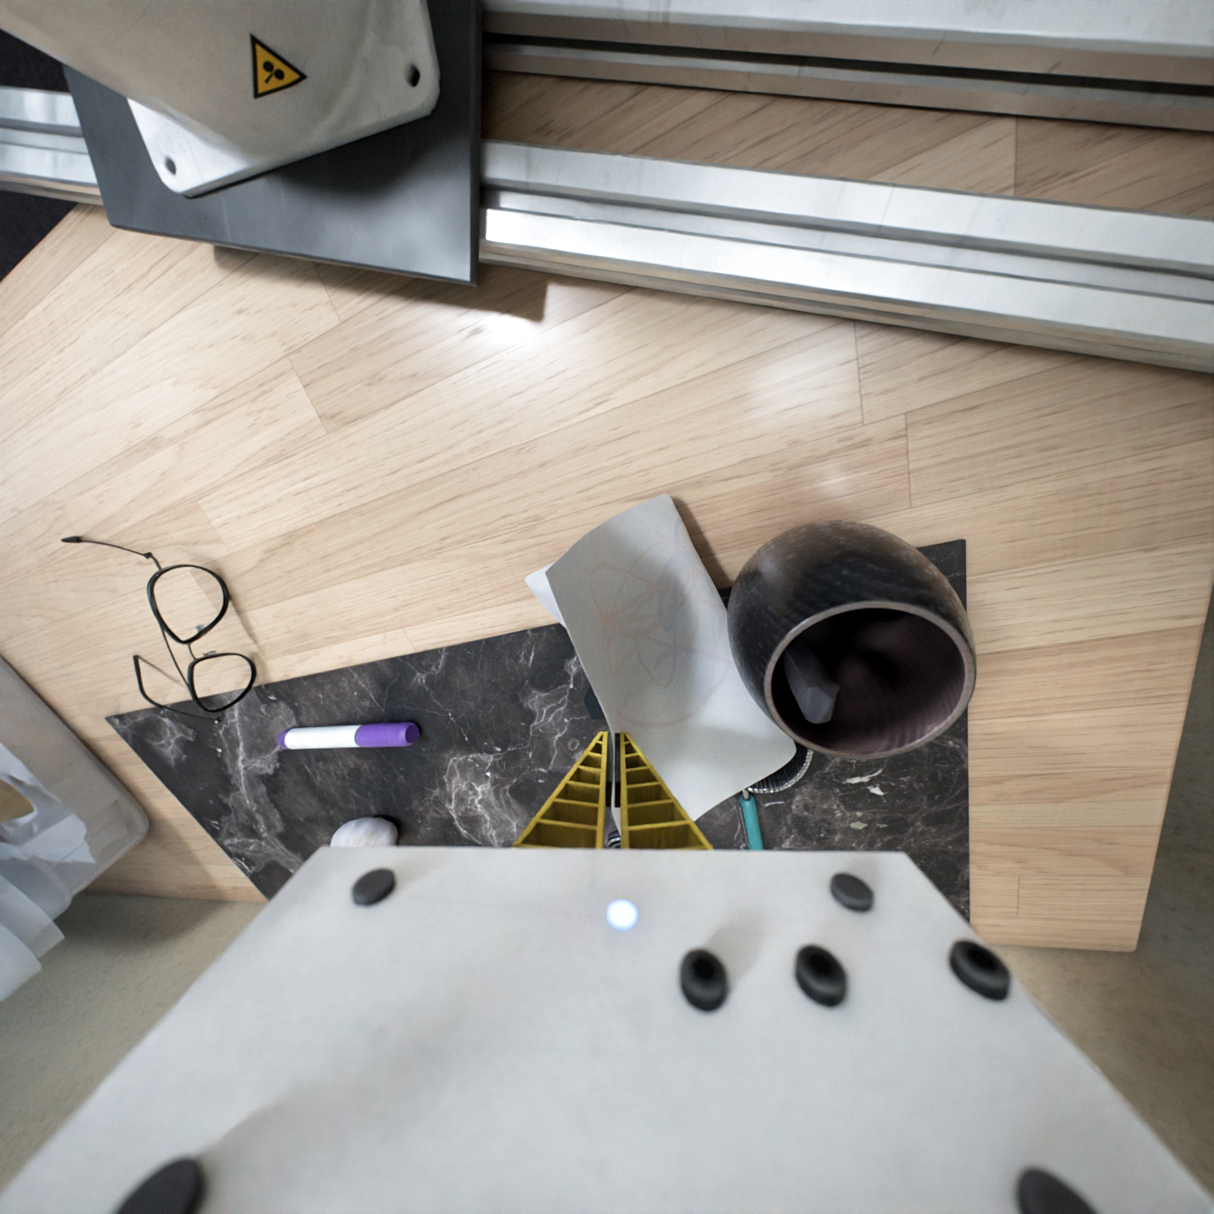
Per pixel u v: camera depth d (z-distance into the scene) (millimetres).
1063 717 216
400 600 284
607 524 170
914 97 138
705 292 169
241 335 231
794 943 58
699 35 130
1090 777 226
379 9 132
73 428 286
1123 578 185
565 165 146
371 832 363
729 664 199
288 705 355
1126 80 123
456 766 339
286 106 137
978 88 130
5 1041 482
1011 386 167
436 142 147
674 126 158
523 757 316
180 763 439
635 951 56
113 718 432
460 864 70
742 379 186
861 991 52
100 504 310
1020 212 127
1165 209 139
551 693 284
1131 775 221
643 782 136
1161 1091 222
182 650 362
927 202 130
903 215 132
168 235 182
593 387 201
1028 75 127
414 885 66
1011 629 204
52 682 435
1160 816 227
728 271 148
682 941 58
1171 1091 221
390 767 359
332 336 220
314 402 237
